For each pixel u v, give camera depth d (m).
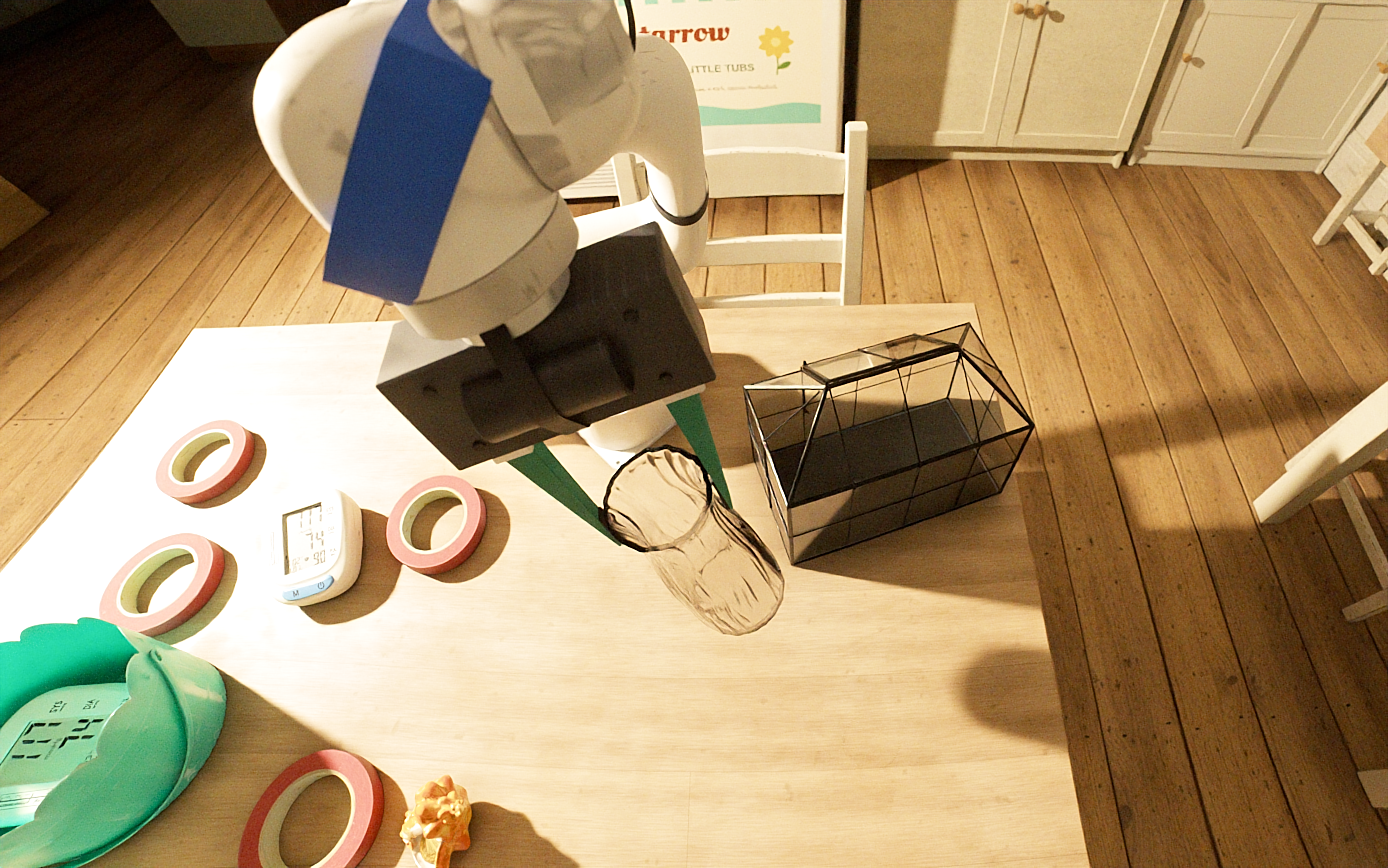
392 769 0.552
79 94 2.871
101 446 1.626
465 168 0.192
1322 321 1.883
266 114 0.169
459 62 0.175
